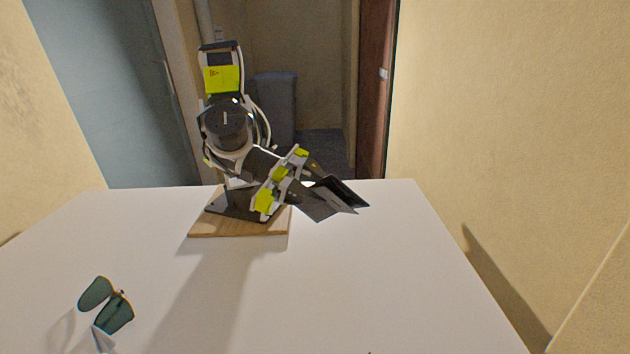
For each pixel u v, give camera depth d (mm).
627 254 273
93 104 1144
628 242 271
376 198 714
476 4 590
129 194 776
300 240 577
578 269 378
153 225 640
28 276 508
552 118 411
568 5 375
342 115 3820
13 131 700
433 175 857
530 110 454
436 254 527
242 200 634
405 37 1060
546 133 424
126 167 1326
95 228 637
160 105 1641
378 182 790
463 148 672
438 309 422
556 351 363
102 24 1206
